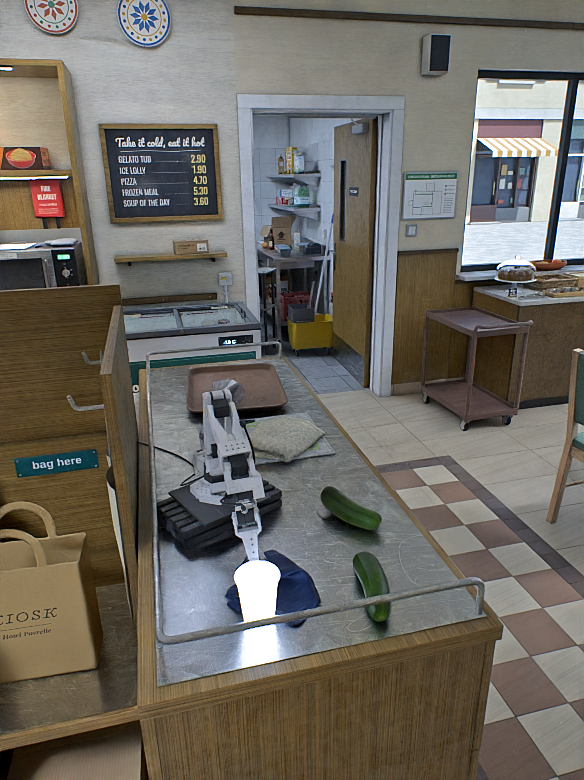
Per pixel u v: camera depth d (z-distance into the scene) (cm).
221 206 371.2
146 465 143.0
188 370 212.3
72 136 304.4
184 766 84.4
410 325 436.4
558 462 346.2
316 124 584.2
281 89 358.5
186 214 368.7
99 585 157.2
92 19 322.0
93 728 119.0
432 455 357.7
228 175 368.2
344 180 482.1
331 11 348.8
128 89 338.0
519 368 379.5
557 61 395.7
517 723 183.0
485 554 264.2
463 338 452.0
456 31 372.4
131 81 337.0
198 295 387.7
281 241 663.6
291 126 677.9
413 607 94.3
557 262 442.5
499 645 213.2
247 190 373.1
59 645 126.2
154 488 117.9
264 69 352.3
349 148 451.4
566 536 276.0
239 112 356.0
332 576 101.9
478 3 369.9
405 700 91.4
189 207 367.7
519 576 249.4
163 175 357.4
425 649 87.9
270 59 351.2
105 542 172.1
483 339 432.2
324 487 131.0
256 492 94.6
